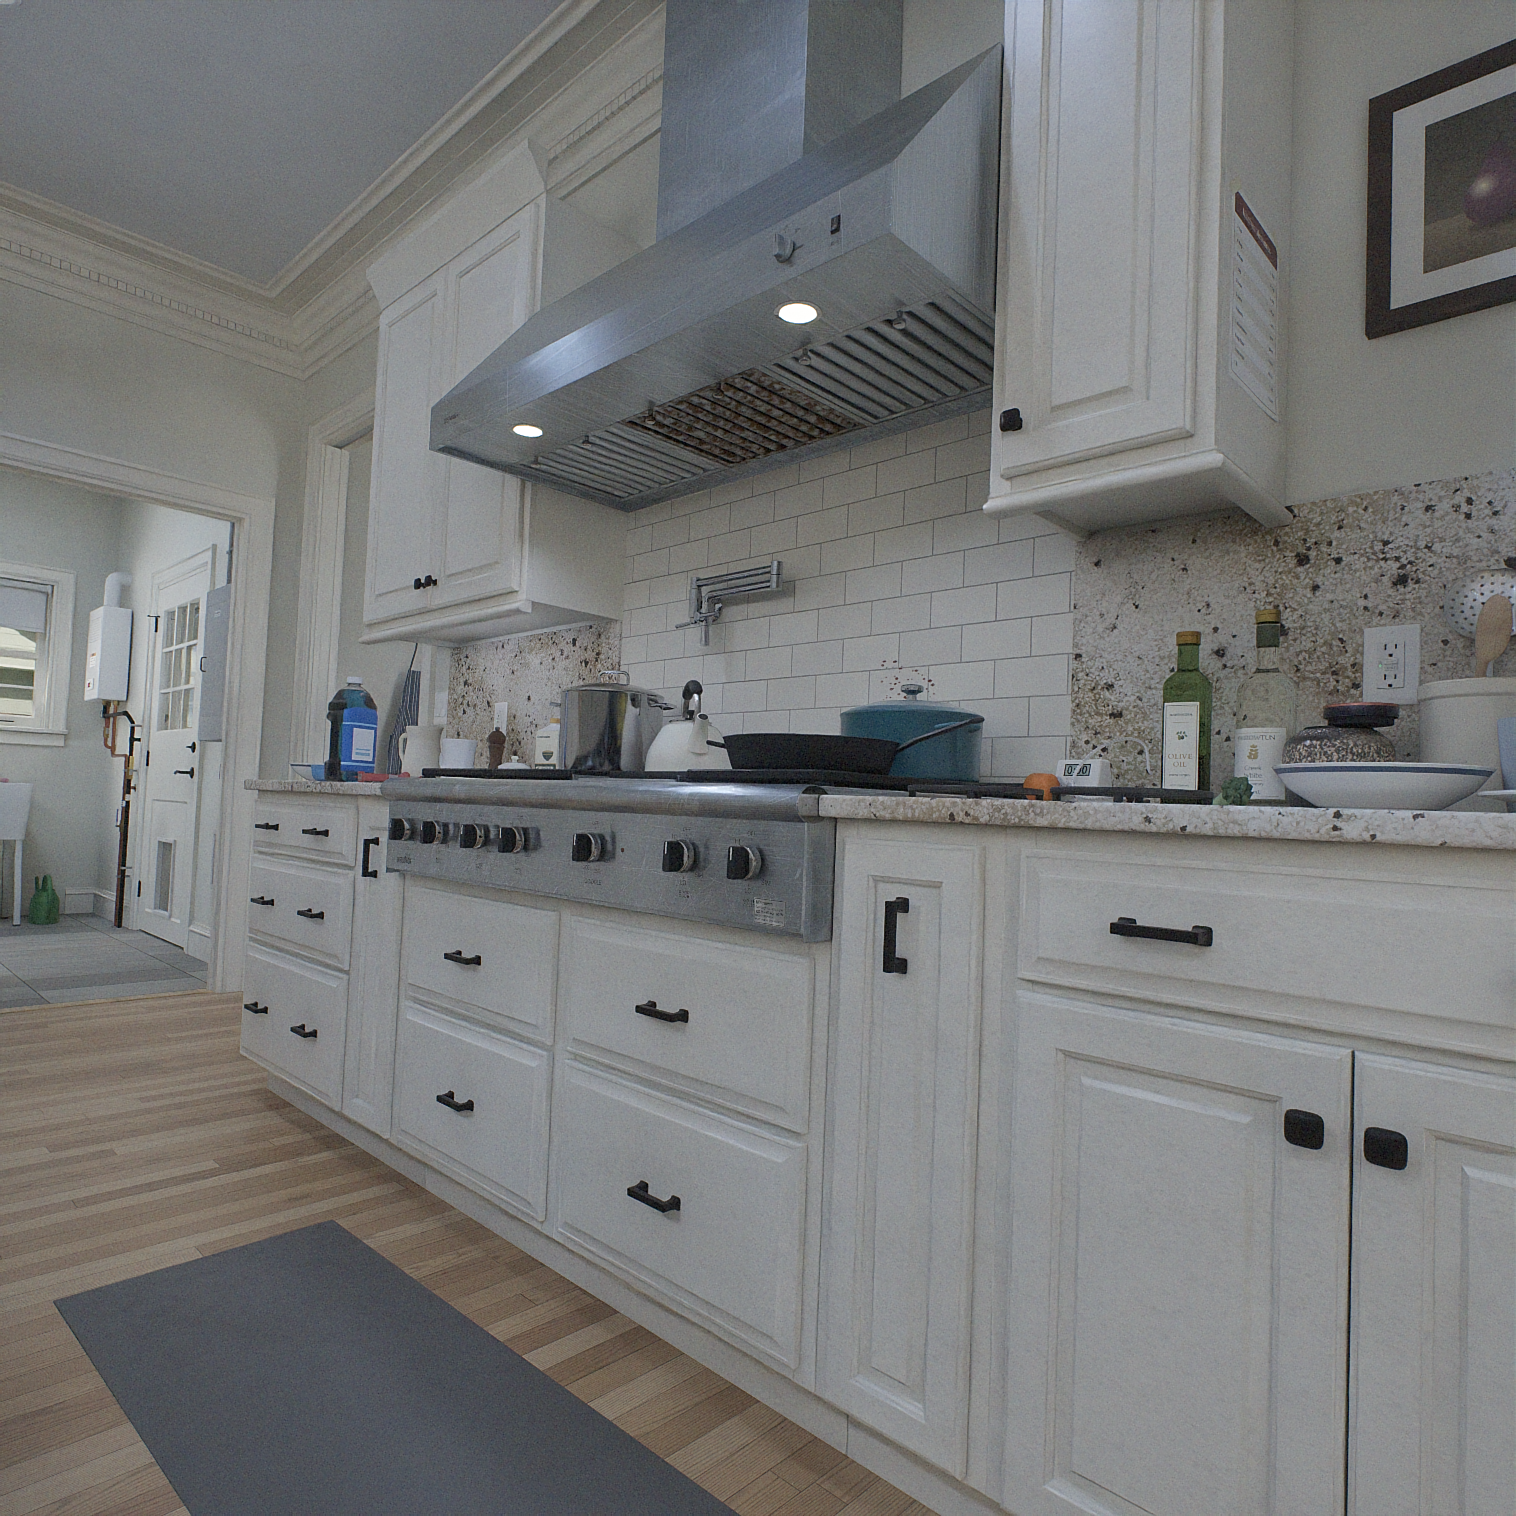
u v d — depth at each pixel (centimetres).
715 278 156.7
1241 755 139.9
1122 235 136.0
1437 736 120.3
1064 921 105.6
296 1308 164.1
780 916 129.4
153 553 601.3
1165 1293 96.2
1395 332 141.7
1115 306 136.2
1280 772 111.3
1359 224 145.9
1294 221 152.3
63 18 265.1
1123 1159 99.9
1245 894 93.0
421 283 292.4
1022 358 145.8
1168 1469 95.1
